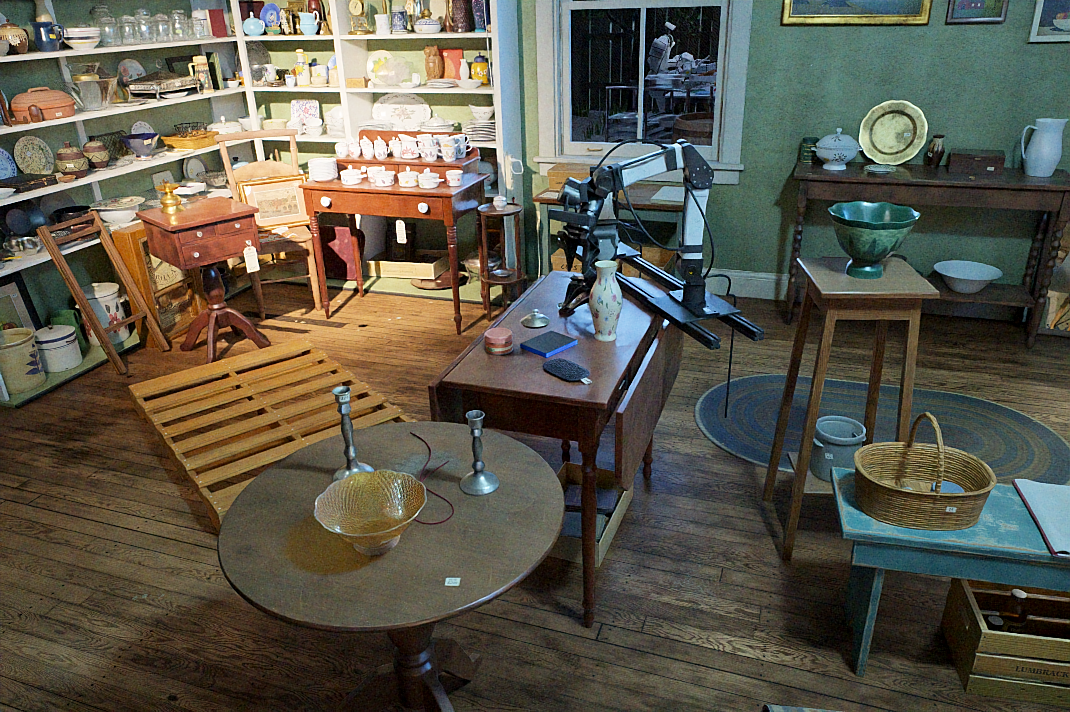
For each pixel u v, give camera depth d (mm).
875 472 1972
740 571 2365
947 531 1802
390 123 4647
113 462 3033
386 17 4263
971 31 3615
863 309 2098
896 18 3679
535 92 4410
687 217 2130
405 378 3631
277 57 4865
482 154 4667
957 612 2023
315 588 1314
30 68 3719
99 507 2762
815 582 2312
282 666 2077
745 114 4086
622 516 2616
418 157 4105
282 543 1426
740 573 2357
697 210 2121
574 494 2677
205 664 2091
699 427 3142
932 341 3840
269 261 5064
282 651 2125
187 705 1970
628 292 2453
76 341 3798
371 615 1253
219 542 1433
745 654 2070
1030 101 3647
